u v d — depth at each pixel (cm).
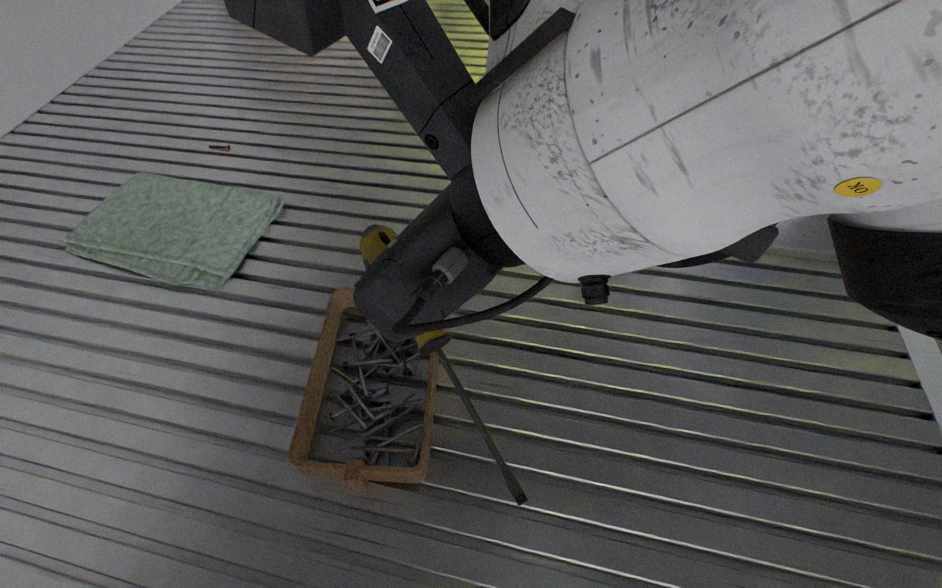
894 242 14.7
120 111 79.6
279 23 16.4
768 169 9.5
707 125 9.7
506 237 15.6
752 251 14.1
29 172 70.5
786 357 44.1
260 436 42.6
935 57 6.8
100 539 38.1
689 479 38.1
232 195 60.5
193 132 74.2
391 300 20.0
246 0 16.6
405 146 69.1
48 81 82.5
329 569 35.8
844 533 35.1
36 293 55.2
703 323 47.4
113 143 74.7
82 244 57.6
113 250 56.8
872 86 7.4
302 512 38.4
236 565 36.5
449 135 18.3
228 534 37.8
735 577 33.8
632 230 12.5
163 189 63.2
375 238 31.7
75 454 42.7
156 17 102.1
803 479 37.6
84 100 82.7
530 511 38.5
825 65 7.6
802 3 7.5
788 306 47.5
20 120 79.1
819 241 50.6
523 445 40.6
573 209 13.0
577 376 44.3
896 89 7.3
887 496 36.4
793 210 10.6
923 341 44.6
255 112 76.6
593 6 11.7
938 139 7.5
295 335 50.6
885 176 8.5
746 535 35.4
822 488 37.1
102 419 44.7
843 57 7.4
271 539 38.4
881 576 33.3
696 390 42.7
